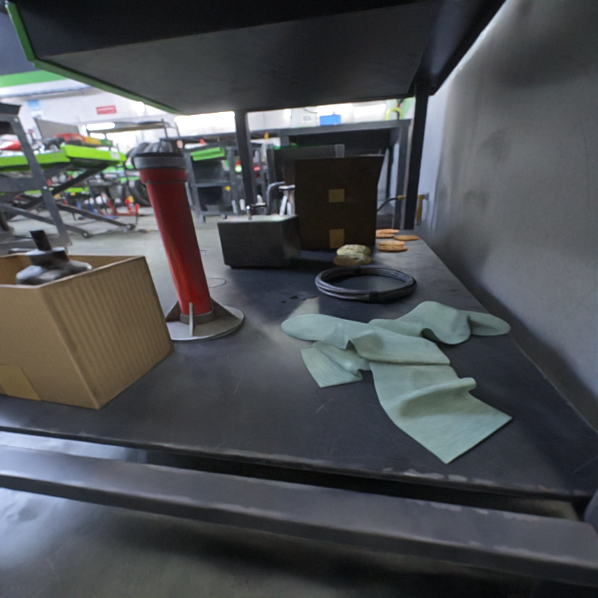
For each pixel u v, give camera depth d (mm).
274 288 681
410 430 276
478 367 366
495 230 692
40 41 531
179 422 299
